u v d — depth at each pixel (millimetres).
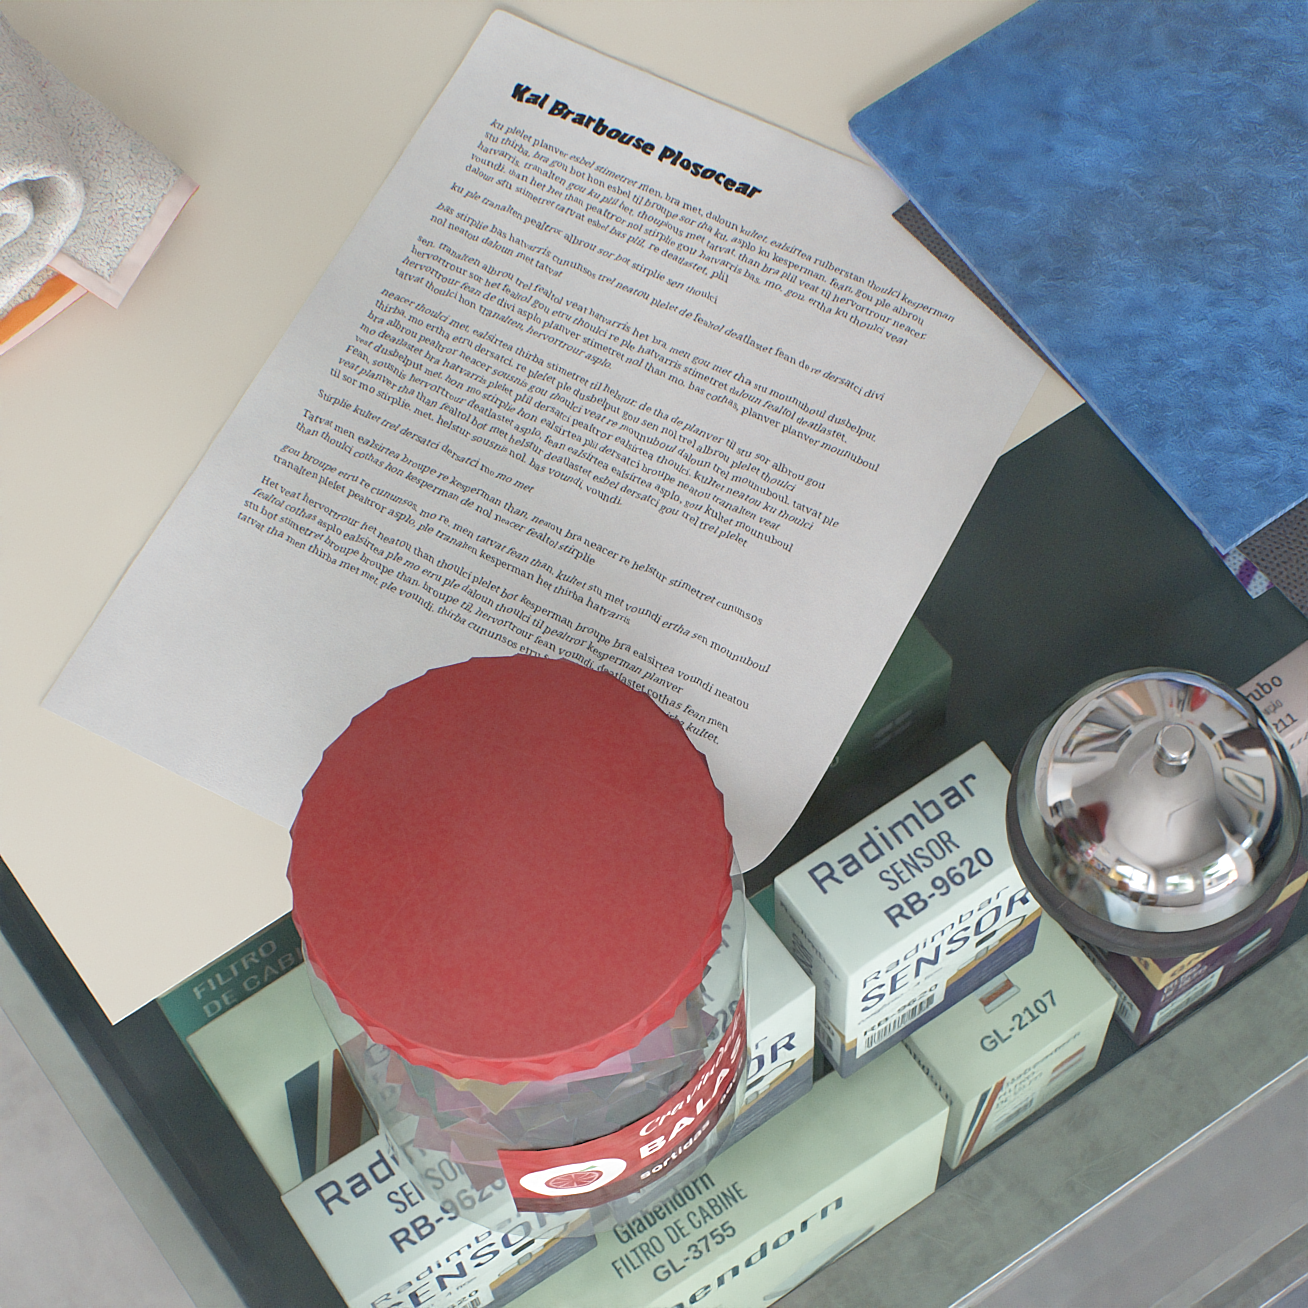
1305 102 946
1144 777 824
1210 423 909
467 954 696
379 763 712
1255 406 910
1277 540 899
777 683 891
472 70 964
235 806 882
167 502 916
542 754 712
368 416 923
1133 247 929
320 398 926
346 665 896
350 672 895
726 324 930
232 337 934
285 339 933
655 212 944
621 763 710
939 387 921
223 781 884
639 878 701
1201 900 833
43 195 926
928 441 915
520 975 694
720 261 938
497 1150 743
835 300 932
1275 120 944
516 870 702
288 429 922
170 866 877
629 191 947
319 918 700
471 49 966
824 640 895
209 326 936
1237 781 828
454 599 902
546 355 928
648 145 953
